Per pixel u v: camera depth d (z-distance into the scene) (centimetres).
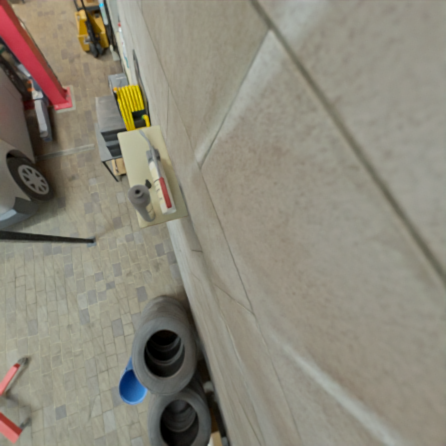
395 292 7.8
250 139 14.7
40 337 150.2
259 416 33.7
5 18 140.2
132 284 163.8
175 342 137.4
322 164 9.4
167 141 53.4
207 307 61.8
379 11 6.2
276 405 24.2
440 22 5.1
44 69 183.0
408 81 5.9
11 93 177.6
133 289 162.6
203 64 19.4
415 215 6.6
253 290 21.8
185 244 75.5
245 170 16.6
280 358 19.6
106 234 177.0
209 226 33.4
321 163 9.5
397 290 7.7
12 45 157.0
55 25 269.2
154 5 31.0
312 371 14.8
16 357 145.7
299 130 10.2
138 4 43.3
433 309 6.7
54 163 199.5
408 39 5.7
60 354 146.9
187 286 126.8
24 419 134.5
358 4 6.6
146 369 103.6
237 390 47.7
